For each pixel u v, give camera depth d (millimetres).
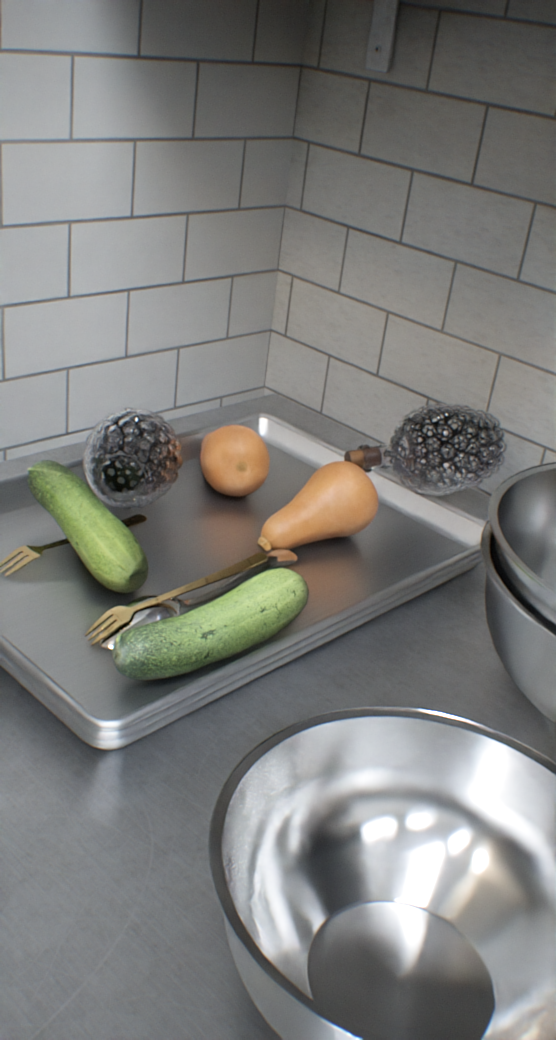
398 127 1045
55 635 743
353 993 527
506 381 1031
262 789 553
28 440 1056
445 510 962
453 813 599
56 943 533
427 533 954
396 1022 515
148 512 925
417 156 1038
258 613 734
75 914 551
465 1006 528
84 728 636
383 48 1026
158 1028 498
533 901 564
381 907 578
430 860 593
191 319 1150
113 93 960
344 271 1145
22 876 569
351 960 544
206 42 1012
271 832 567
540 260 970
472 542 940
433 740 592
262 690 739
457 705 752
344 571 874
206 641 707
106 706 680
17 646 727
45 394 1047
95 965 524
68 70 918
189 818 621
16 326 989
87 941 537
